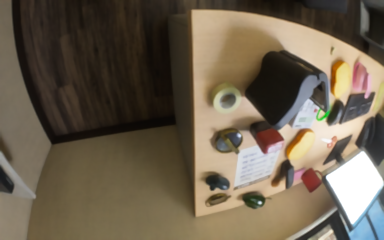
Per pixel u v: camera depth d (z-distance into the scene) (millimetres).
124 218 654
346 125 544
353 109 459
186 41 396
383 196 552
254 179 562
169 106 1179
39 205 618
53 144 1023
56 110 973
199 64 282
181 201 731
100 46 821
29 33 563
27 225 481
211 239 584
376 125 634
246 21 243
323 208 595
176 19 499
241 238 574
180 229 625
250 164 495
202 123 362
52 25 617
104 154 957
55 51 732
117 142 1037
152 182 812
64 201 679
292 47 285
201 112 345
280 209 651
